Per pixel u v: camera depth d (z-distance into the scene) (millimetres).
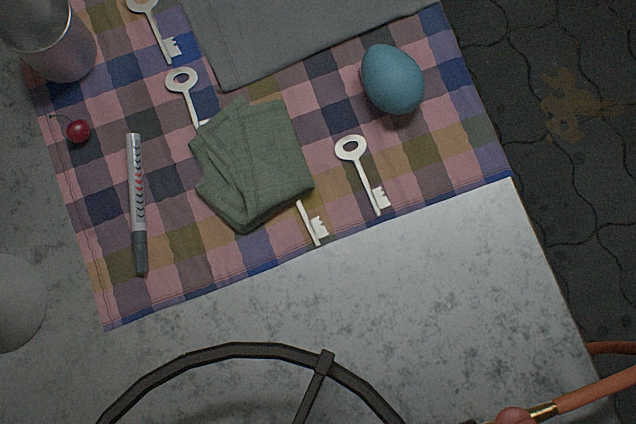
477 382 809
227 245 835
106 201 844
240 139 839
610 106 1691
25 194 846
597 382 716
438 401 806
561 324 819
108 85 867
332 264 831
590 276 1627
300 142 854
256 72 862
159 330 820
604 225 1646
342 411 805
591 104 1692
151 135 856
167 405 807
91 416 805
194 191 845
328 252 834
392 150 852
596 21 1725
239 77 860
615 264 1631
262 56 866
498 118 1687
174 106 862
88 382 811
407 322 820
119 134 857
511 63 1709
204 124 852
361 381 679
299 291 827
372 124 857
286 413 805
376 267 831
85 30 826
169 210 842
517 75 1704
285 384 810
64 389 810
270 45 869
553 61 1709
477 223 838
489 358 813
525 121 1686
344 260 832
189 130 857
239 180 827
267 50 868
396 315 822
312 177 830
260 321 821
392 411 675
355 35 869
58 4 828
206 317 822
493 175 845
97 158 852
